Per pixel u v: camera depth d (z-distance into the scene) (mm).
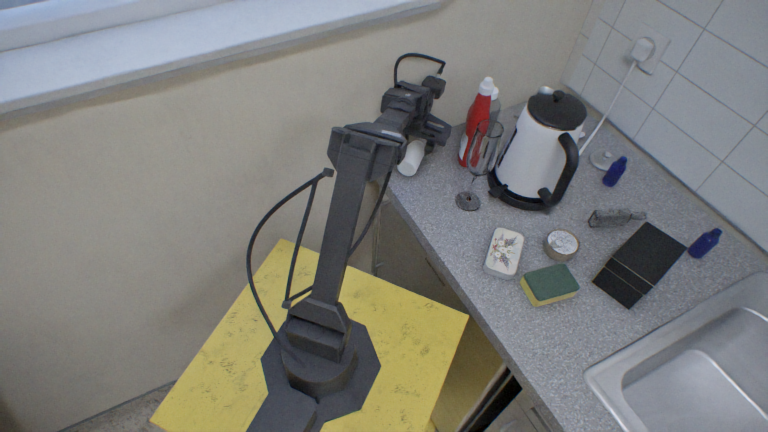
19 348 1150
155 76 801
